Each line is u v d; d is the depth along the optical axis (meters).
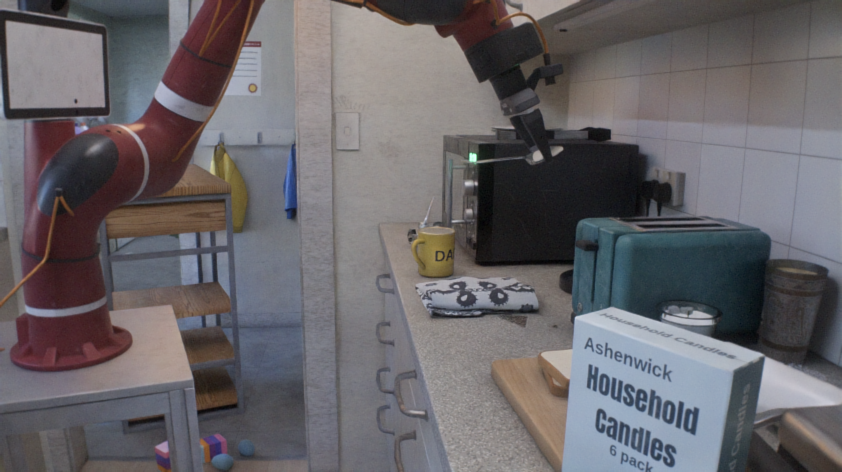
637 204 1.526
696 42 1.230
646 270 0.857
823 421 0.486
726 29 1.121
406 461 1.355
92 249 0.981
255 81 3.399
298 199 1.969
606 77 1.693
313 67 1.875
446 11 0.767
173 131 1.078
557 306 1.151
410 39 1.906
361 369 2.109
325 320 2.042
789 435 0.502
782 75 0.969
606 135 1.512
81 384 0.900
